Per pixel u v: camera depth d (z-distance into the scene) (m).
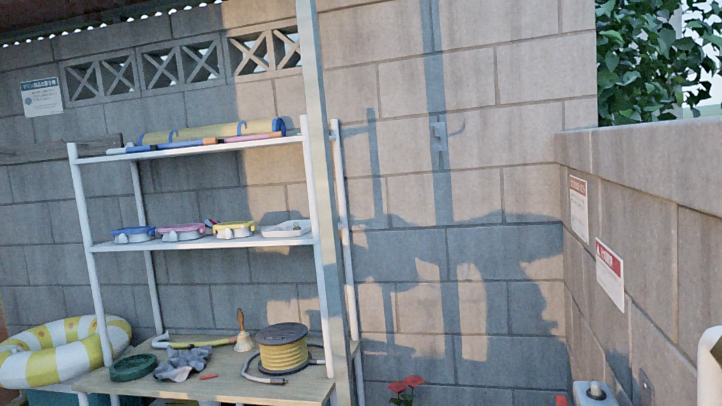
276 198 1.756
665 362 0.635
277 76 1.687
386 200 1.642
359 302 1.727
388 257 1.670
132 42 1.808
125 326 1.867
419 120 1.569
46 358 1.595
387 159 1.618
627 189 0.764
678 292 0.588
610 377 0.953
